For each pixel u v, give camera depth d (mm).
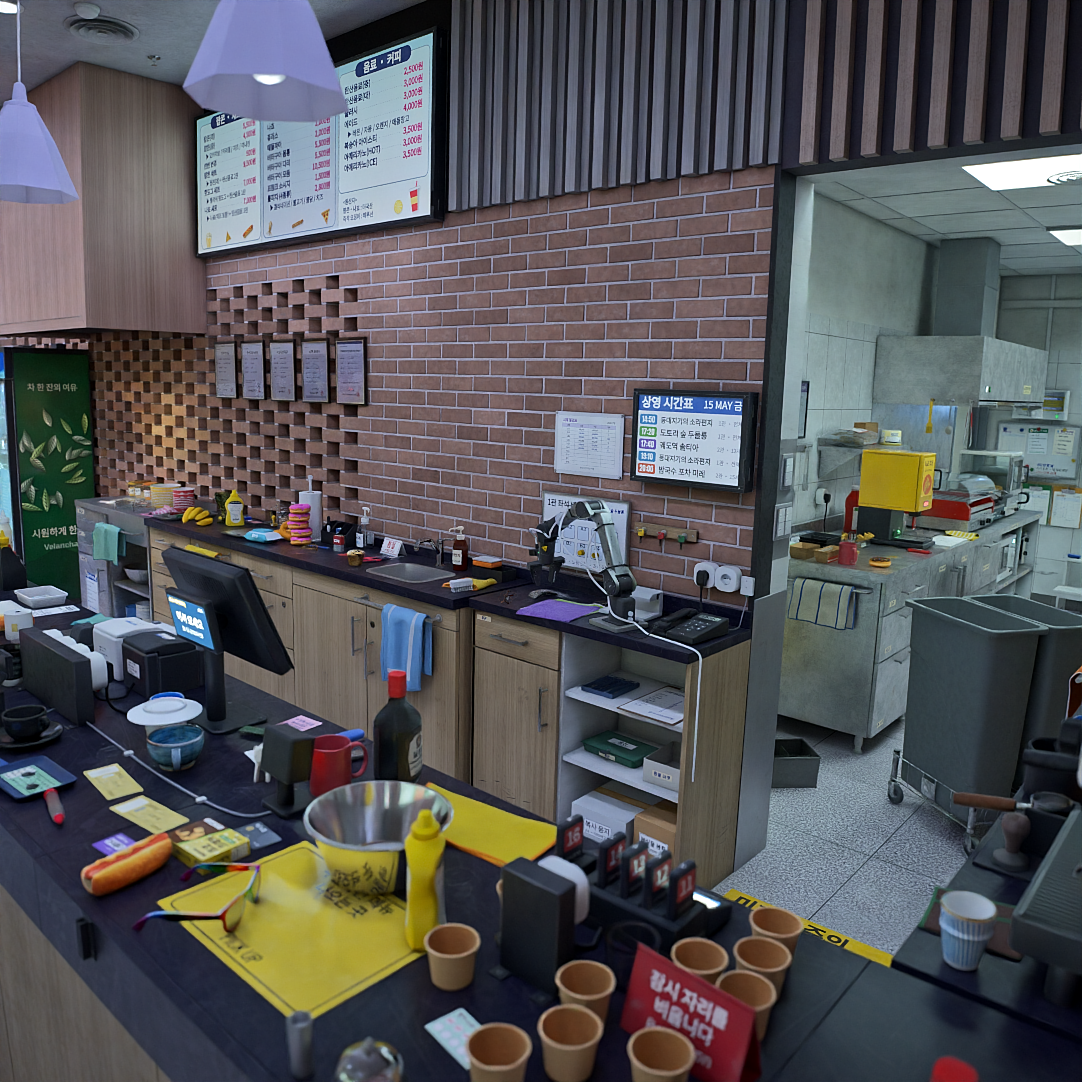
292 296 4511
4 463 6398
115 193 4616
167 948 1209
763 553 2950
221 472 5171
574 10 3111
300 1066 982
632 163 3032
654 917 1221
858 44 2516
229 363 4959
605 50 3044
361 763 1839
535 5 3259
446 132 3660
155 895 1335
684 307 3004
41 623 2779
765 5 2642
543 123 3260
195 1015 1080
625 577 2936
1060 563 7101
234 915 1251
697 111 2851
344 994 1131
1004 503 5856
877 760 4094
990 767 3211
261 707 2134
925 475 4492
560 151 3257
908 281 5568
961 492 5590
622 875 1267
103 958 1253
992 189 4084
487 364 3648
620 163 3118
